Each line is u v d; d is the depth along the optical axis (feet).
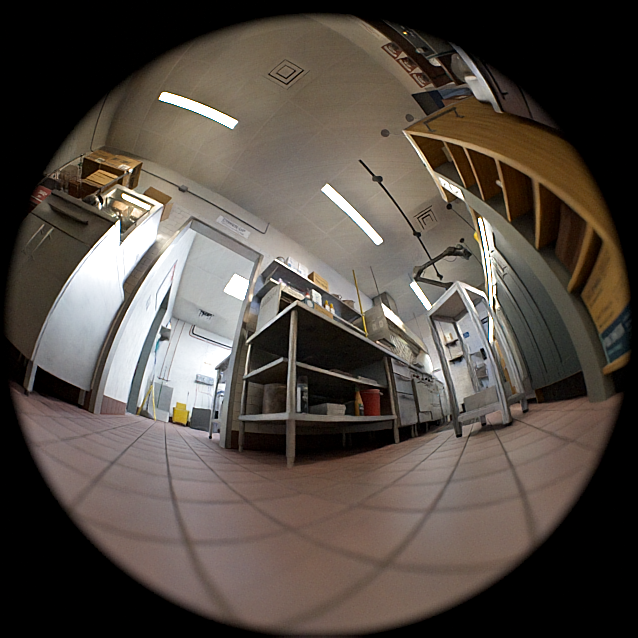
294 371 3.126
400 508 0.688
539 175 0.375
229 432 3.878
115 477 0.425
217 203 6.658
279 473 1.847
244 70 1.918
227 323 14.884
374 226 8.973
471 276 11.527
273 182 6.853
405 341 12.373
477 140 0.832
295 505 0.892
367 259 10.961
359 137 5.040
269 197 7.496
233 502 0.809
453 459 1.393
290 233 9.367
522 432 1.080
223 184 6.542
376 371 6.231
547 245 0.863
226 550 0.296
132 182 2.996
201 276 10.253
